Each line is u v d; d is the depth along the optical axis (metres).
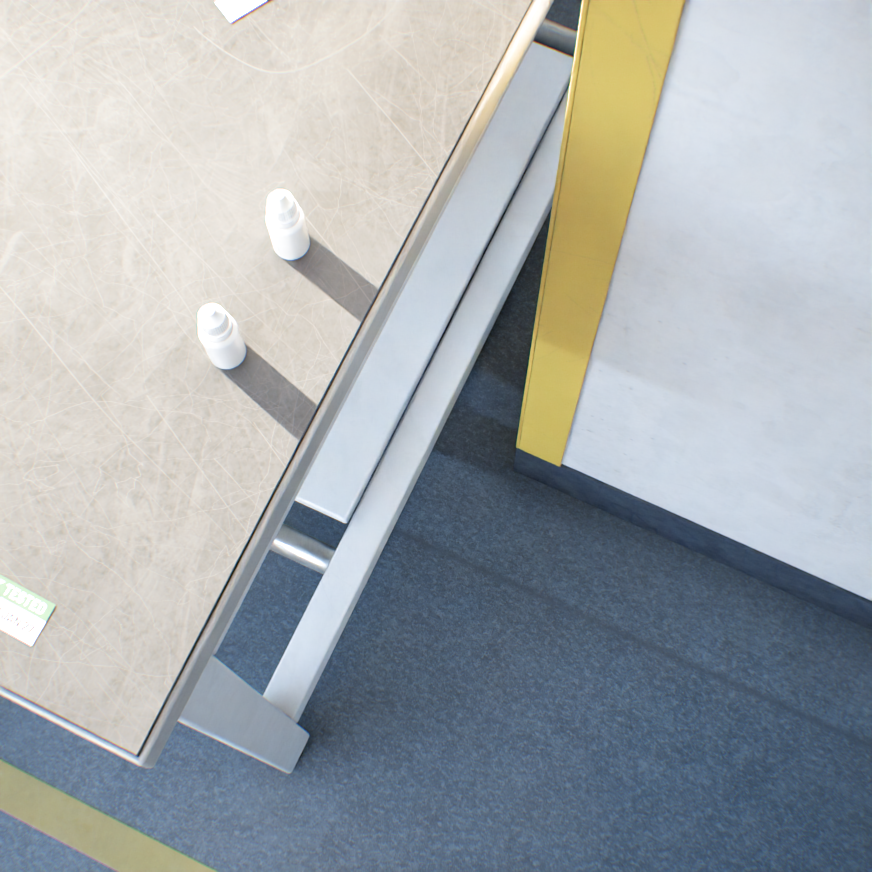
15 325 0.799
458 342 1.517
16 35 0.858
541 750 1.549
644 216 0.937
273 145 0.831
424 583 1.609
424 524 1.631
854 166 0.769
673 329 1.084
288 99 0.840
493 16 0.855
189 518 0.762
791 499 1.315
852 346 0.971
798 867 1.505
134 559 0.756
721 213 0.886
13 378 0.789
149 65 0.849
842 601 1.530
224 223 0.816
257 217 0.816
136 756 0.727
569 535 1.623
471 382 1.682
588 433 1.409
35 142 0.835
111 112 0.840
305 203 0.818
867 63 0.682
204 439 0.776
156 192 0.823
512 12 0.856
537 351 1.248
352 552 1.449
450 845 1.520
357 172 0.824
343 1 0.860
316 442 0.794
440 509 1.636
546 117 1.577
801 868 1.504
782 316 0.978
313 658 1.416
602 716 1.559
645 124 0.821
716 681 1.569
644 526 1.613
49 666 0.739
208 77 0.846
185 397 0.783
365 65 0.846
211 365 0.789
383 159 0.826
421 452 1.480
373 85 0.842
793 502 1.321
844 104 0.722
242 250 0.810
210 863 1.519
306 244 0.800
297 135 0.832
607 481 1.531
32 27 0.860
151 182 0.825
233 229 0.814
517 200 1.567
